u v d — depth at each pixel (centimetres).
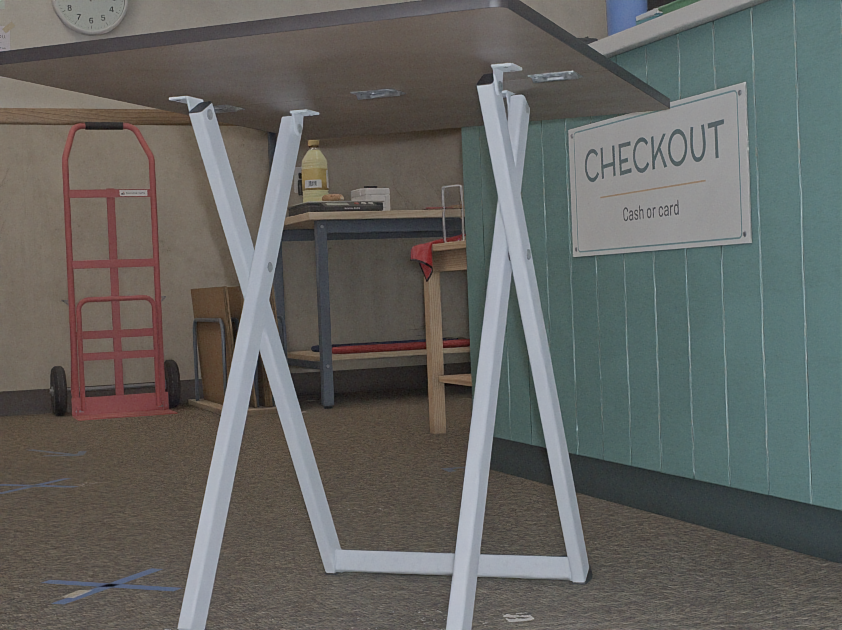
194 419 499.3
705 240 230.8
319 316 522.5
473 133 321.9
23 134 551.2
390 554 209.8
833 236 199.7
